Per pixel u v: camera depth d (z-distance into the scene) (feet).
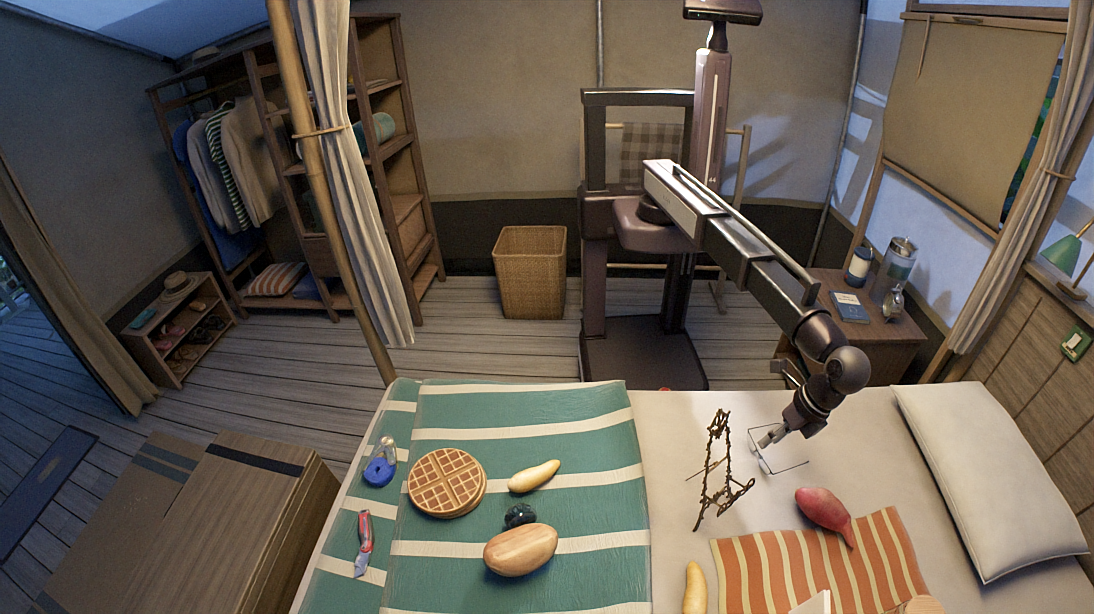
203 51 4.983
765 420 3.251
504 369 6.558
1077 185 1.952
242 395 6.205
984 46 2.537
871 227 5.618
